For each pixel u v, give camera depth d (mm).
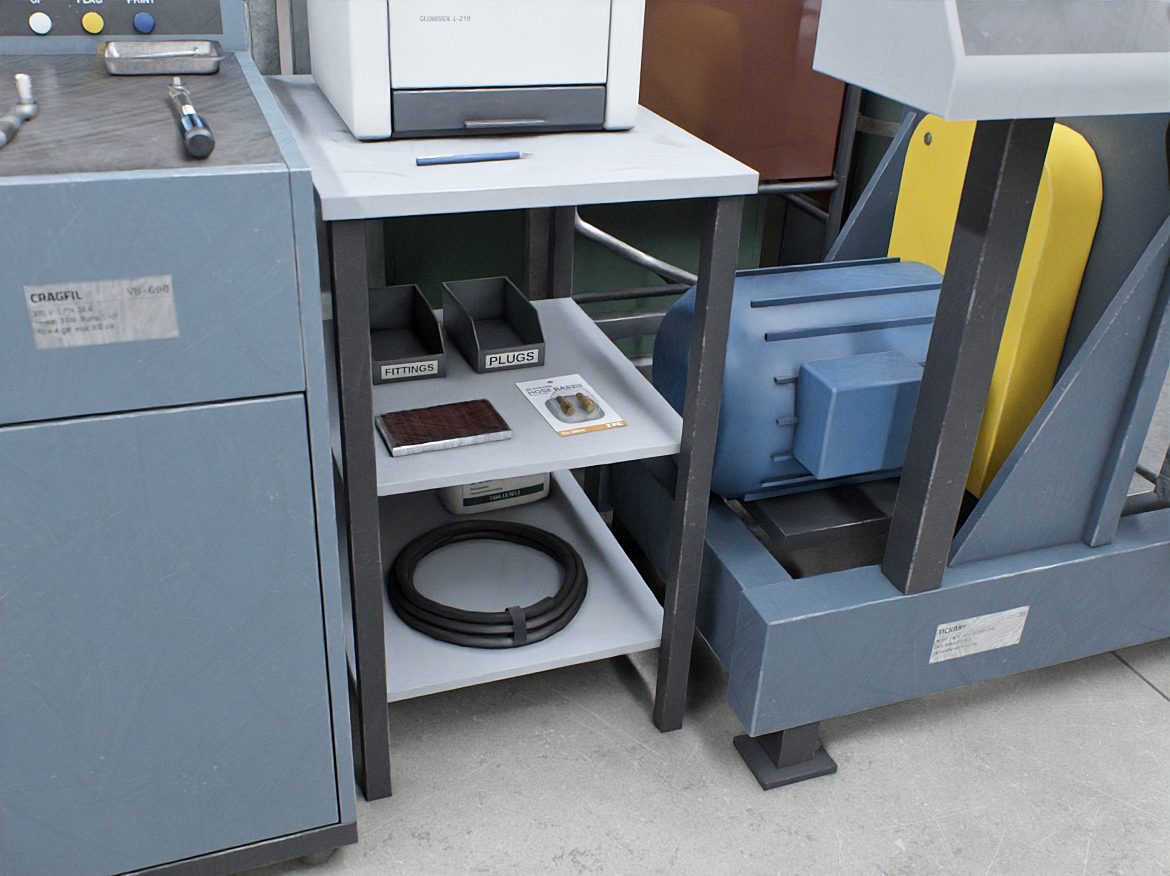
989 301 1323
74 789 1217
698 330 1387
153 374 1033
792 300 1569
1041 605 1634
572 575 1711
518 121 1348
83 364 1007
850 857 1497
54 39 1388
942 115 1018
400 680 1533
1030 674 1849
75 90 1223
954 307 1344
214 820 1306
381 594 1386
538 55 1335
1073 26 1038
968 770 1649
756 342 1524
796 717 1558
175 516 1108
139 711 1200
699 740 1678
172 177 959
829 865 1484
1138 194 1484
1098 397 1527
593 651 1607
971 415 1401
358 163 1238
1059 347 1640
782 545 1596
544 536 1798
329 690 1291
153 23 1414
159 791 1259
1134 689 1828
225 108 1182
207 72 1326
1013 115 1039
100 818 1248
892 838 1529
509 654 1592
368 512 1324
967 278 1315
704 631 1697
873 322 1576
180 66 1310
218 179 973
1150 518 1728
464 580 1743
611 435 1493
